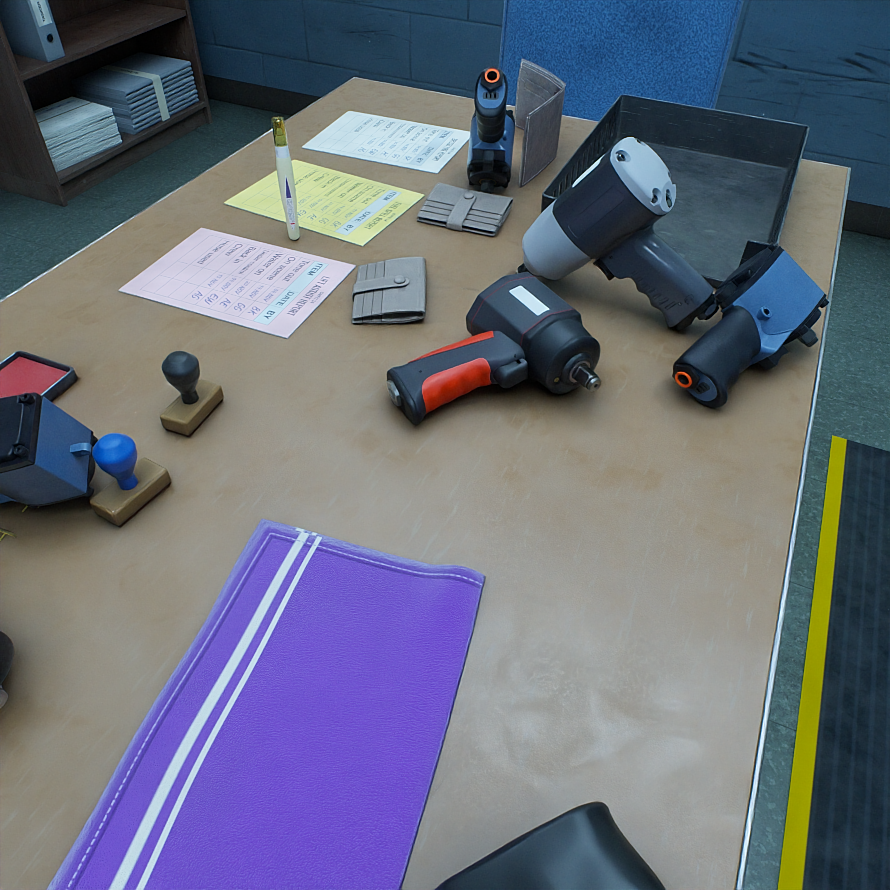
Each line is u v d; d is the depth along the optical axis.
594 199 0.684
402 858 0.400
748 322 0.672
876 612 1.372
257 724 0.451
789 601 1.389
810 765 1.170
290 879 0.391
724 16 1.285
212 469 0.606
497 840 0.409
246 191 0.953
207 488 0.591
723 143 1.022
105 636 0.496
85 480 0.550
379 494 0.588
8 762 0.436
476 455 0.621
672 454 0.624
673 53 1.343
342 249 0.856
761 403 0.672
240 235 0.876
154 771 0.429
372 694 0.466
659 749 0.446
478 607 0.512
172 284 0.797
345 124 1.112
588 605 0.517
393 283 0.769
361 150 1.046
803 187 0.983
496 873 0.327
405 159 1.027
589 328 0.751
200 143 2.826
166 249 0.852
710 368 0.641
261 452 0.620
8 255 2.233
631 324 0.757
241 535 0.558
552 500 0.586
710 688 0.474
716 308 0.717
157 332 0.738
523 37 1.414
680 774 0.435
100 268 0.821
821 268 0.838
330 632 0.497
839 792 1.141
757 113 2.293
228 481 0.596
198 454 0.618
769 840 1.093
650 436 0.639
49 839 0.406
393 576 0.528
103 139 2.540
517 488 0.595
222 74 3.043
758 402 0.673
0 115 2.298
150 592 0.521
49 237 2.312
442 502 0.583
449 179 0.988
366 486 0.594
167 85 2.722
